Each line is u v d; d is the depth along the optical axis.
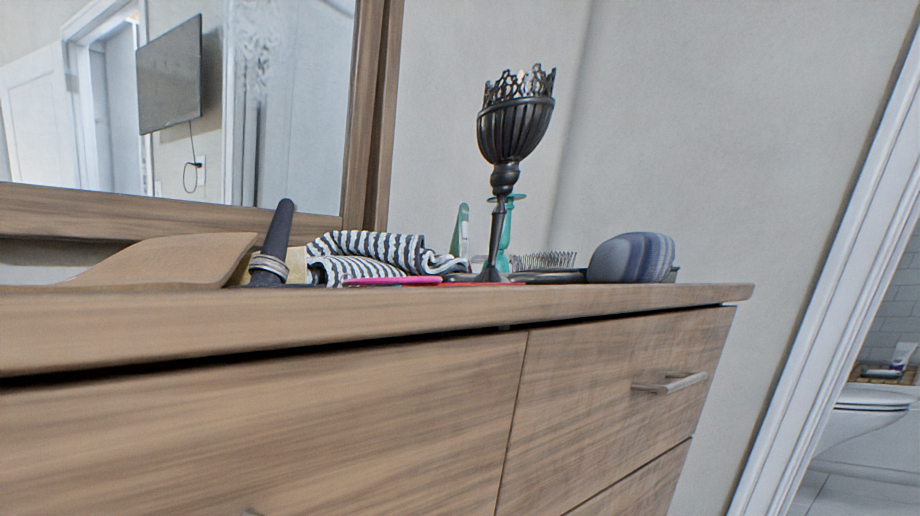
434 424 0.333
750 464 1.104
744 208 1.023
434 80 0.899
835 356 0.974
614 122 1.145
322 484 0.280
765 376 1.062
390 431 0.305
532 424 0.428
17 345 0.155
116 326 0.172
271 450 0.248
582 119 1.189
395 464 0.319
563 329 0.410
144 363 0.636
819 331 0.980
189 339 0.191
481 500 0.411
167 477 0.215
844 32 0.877
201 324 0.192
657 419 0.665
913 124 0.842
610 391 0.522
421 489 0.348
